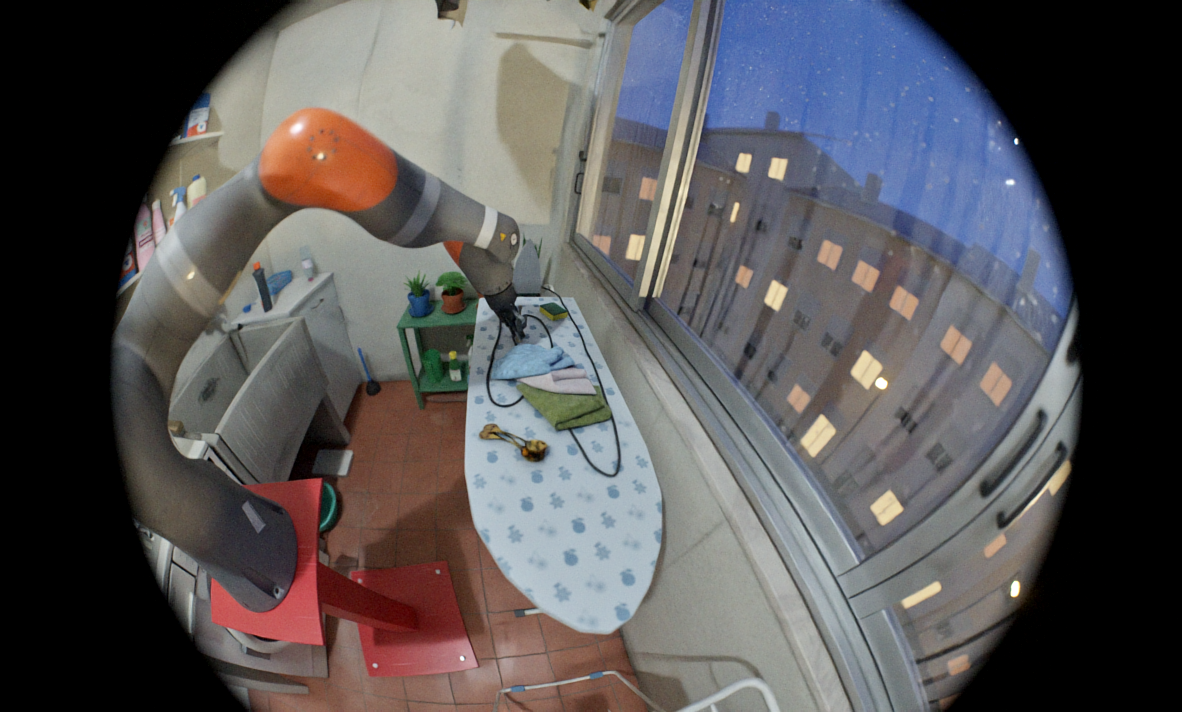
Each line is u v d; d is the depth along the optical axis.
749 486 0.393
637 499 0.474
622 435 0.587
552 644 0.799
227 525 0.134
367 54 0.482
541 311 0.943
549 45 0.779
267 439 0.572
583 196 1.230
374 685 0.431
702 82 0.413
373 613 0.477
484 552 1.063
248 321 0.711
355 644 0.539
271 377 0.627
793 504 0.360
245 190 0.116
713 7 0.258
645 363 0.641
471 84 0.834
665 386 0.587
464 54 0.703
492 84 0.866
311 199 0.180
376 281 1.323
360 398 1.565
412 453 1.368
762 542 0.333
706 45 0.347
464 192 1.204
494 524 0.396
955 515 0.117
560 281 1.515
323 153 0.146
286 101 0.400
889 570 0.180
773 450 0.410
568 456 0.526
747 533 0.345
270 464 0.565
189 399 0.357
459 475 1.340
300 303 0.896
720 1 0.235
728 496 0.395
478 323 0.840
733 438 0.462
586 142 1.087
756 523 0.359
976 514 0.090
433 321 1.327
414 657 0.601
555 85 0.949
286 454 0.673
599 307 0.934
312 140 0.127
